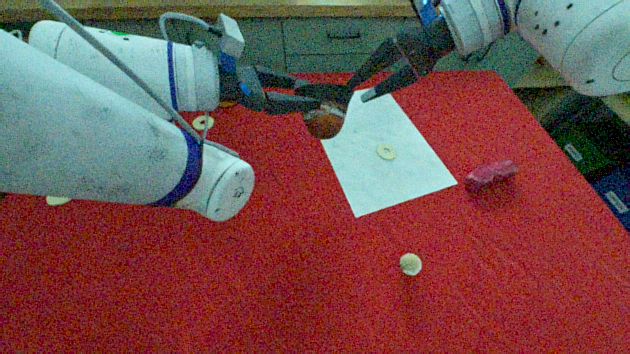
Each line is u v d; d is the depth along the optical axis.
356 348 0.445
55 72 0.141
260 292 0.490
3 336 0.425
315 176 0.654
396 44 0.367
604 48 0.192
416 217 0.601
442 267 0.536
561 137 1.513
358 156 0.700
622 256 0.569
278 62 1.013
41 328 0.436
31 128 0.127
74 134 0.146
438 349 0.450
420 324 0.472
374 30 0.945
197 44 0.325
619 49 0.189
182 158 0.239
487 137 0.771
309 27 0.905
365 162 0.689
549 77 1.379
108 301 0.466
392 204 0.618
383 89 0.459
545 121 1.618
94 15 0.765
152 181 0.214
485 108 0.852
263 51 0.963
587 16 0.202
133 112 0.192
